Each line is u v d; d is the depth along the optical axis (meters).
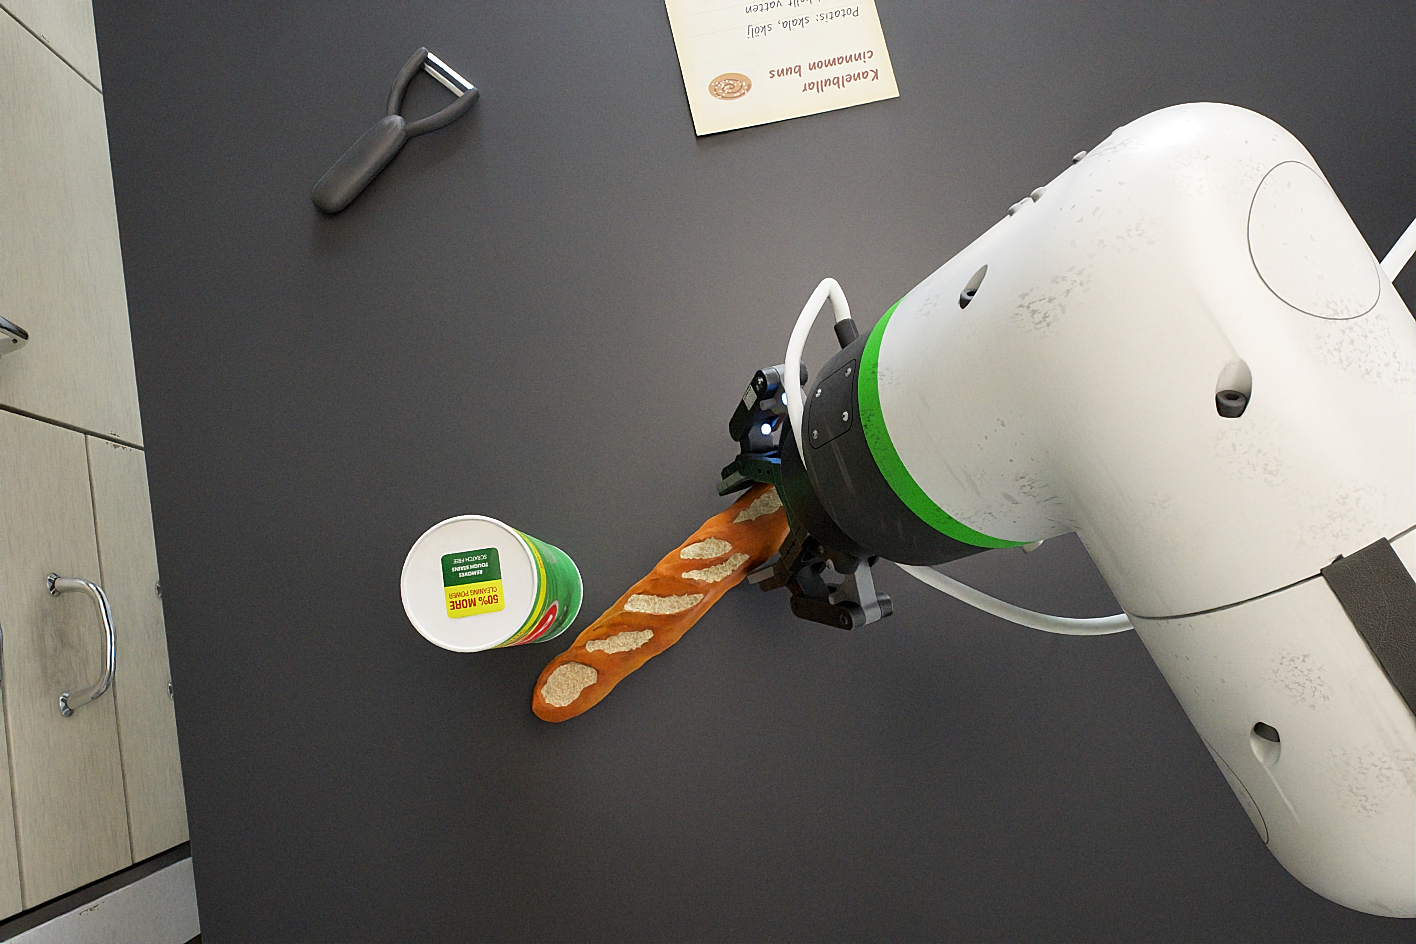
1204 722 0.285
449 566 0.486
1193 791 0.643
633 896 0.632
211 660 0.653
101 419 0.955
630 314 0.688
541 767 0.644
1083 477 0.274
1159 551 0.264
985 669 0.654
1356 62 0.717
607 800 0.641
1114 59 0.717
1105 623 0.388
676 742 0.646
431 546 0.488
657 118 0.709
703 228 0.697
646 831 0.638
